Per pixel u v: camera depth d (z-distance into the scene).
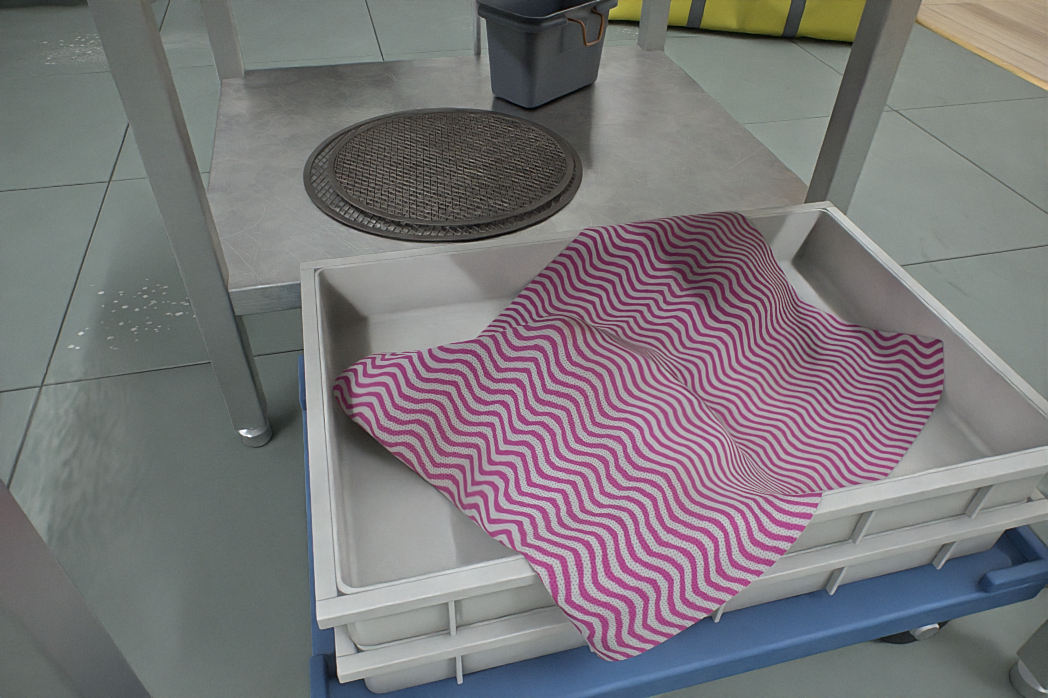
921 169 1.511
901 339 0.704
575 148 1.020
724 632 0.583
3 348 1.032
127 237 1.246
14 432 0.917
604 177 0.960
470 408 0.585
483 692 0.543
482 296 0.755
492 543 0.547
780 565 0.544
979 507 0.561
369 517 0.561
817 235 0.811
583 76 1.161
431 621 0.483
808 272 0.821
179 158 0.656
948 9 2.338
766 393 0.672
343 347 0.706
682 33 2.098
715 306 0.704
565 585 0.453
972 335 0.640
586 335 0.580
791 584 0.582
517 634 0.499
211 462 0.889
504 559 0.461
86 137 1.517
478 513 0.525
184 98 1.674
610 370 0.572
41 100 1.645
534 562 0.456
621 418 0.547
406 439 0.575
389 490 0.580
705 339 0.697
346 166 0.959
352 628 0.471
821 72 1.902
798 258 0.832
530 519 0.494
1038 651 0.671
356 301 0.721
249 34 1.997
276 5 2.187
